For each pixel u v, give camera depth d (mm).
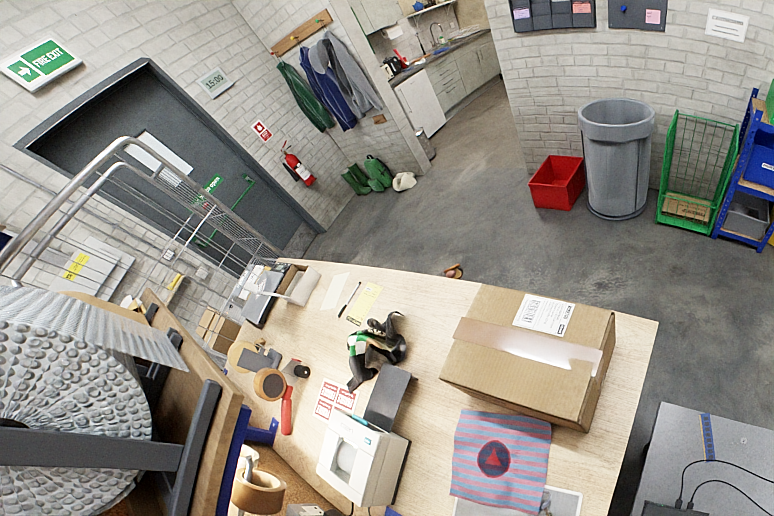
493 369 505
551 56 1149
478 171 2210
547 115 1588
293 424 617
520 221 1964
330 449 482
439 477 588
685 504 709
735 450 748
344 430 496
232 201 1080
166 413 162
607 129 1253
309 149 1509
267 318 752
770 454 742
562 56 1145
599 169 1537
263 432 559
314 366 676
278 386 542
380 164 1995
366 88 1171
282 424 573
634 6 800
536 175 1824
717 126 1408
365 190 2227
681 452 750
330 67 983
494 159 2261
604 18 891
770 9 646
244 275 905
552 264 1829
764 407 1537
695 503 709
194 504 129
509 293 552
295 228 1837
